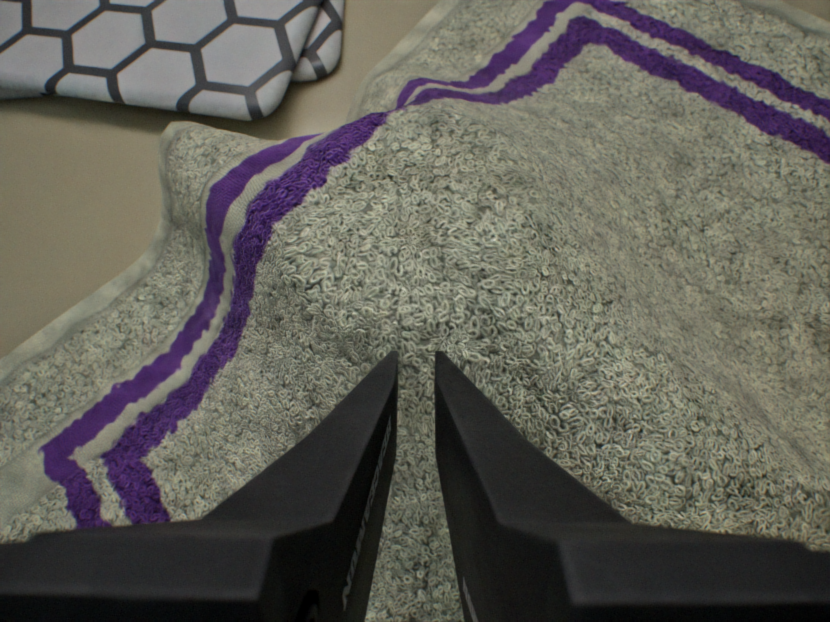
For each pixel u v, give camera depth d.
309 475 0.080
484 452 0.086
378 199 0.146
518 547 0.063
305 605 0.061
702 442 0.143
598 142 0.198
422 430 0.145
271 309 0.158
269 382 0.165
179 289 0.206
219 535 0.052
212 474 0.181
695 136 0.220
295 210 0.148
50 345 0.211
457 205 0.143
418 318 0.134
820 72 0.228
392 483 0.154
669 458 0.141
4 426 0.200
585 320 0.142
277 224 0.148
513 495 0.076
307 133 0.242
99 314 0.214
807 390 0.181
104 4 0.259
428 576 0.162
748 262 0.199
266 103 0.231
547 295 0.140
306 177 0.152
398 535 0.161
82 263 0.228
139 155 0.245
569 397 0.140
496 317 0.136
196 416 0.190
